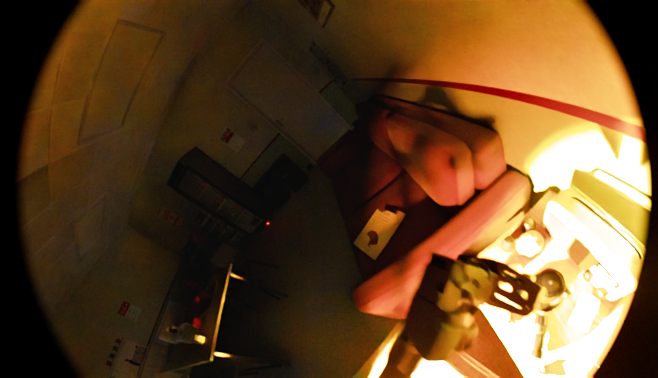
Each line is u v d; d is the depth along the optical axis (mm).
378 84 1225
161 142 2677
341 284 1504
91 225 1766
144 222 3462
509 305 167
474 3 245
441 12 335
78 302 1670
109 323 1945
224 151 3048
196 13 1331
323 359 1141
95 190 1578
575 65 158
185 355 1142
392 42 642
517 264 368
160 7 902
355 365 976
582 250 220
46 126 575
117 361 1654
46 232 880
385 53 770
